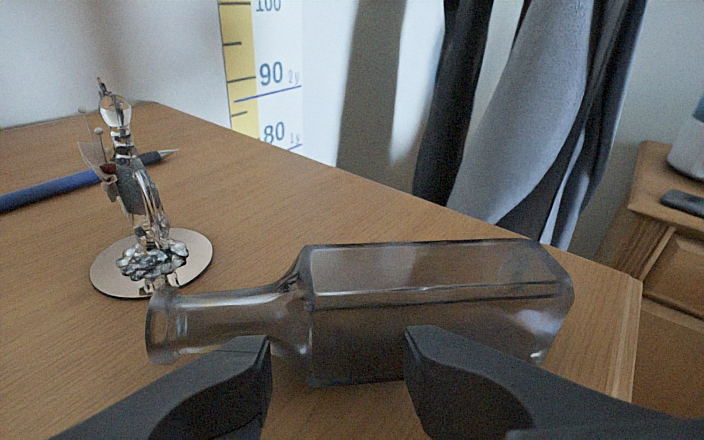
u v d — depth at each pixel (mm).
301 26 625
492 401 82
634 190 710
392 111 984
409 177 1232
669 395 773
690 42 851
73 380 149
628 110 964
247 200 272
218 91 547
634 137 980
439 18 1011
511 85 565
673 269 679
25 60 364
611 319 193
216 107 554
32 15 357
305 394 149
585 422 65
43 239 222
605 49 502
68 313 176
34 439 130
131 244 218
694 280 667
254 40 561
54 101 394
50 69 382
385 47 853
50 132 357
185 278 197
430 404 95
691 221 624
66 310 178
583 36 505
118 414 74
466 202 667
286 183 298
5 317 172
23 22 353
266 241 232
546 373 83
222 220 249
